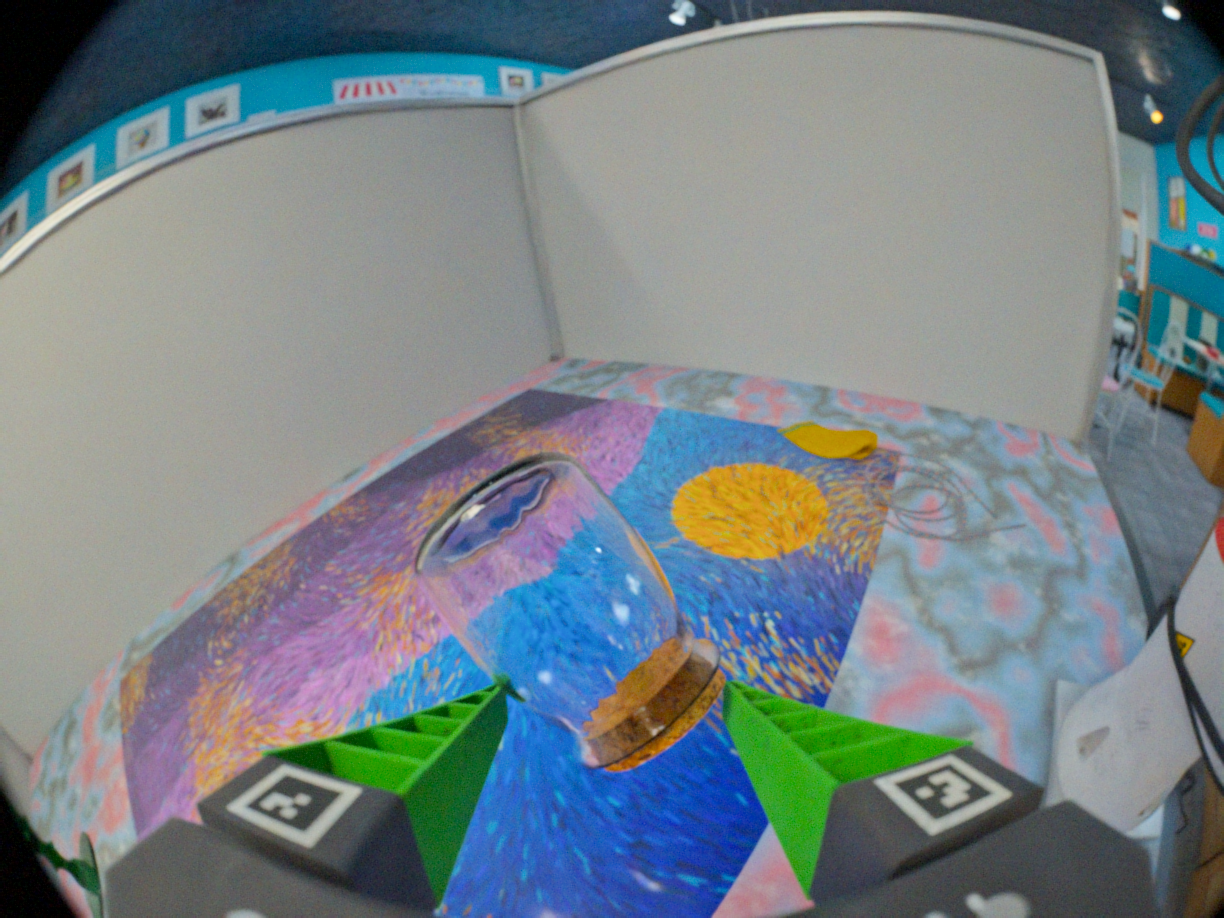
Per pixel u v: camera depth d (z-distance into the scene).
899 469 0.579
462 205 0.849
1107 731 0.163
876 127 0.537
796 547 0.486
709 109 0.670
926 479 0.558
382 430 0.845
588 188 0.907
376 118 0.596
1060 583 0.354
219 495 0.558
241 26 0.724
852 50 0.466
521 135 0.886
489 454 0.773
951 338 0.663
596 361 1.161
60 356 0.215
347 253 0.671
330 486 0.760
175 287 0.398
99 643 0.313
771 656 0.372
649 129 0.754
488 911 0.198
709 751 0.304
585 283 1.062
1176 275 1.665
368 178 0.644
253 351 0.568
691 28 2.768
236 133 0.366
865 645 0.362
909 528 0.477
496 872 0.225
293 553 0.578
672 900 0.206
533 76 3.275
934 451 0.615
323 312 0.668
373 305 0.755
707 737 0.314
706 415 0.799
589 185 0.902
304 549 0.585
